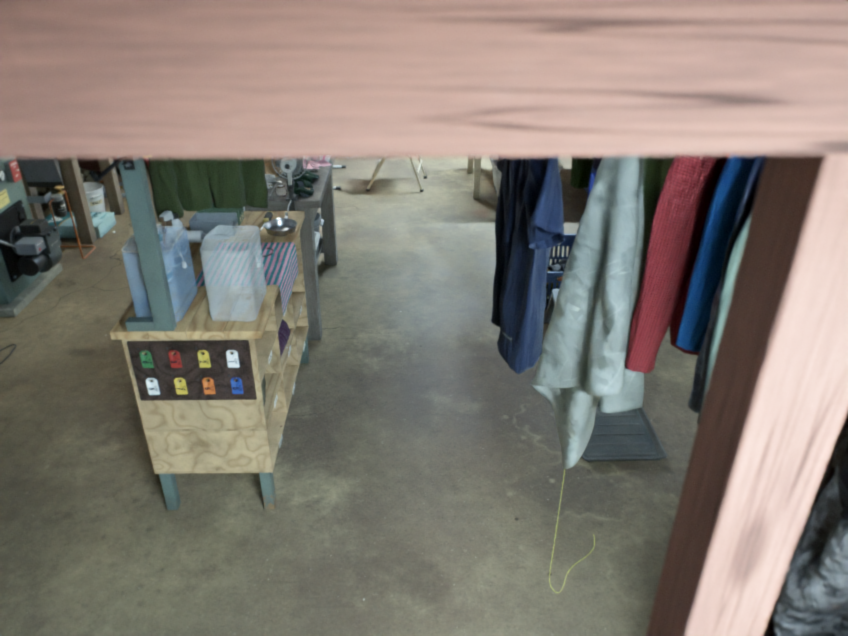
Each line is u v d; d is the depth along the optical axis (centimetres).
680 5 44.1
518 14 44.2
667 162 184.7
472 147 48.4
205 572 256.4
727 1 44.0
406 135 47.9
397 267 482.9
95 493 291.9
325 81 46.1
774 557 73.0
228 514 281.4
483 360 380.4
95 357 382.9
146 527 275.5
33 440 321.7
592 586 251.1
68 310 429.1
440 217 564.9
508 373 369.4
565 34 44.9
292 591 249.1
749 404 63.6
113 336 240.4
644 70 46.0
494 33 44.8
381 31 44.6
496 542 268.8
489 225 550.0
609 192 177.0
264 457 269.7
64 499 288.9
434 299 441.9
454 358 382.1
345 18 44.2
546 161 145.0
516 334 177.4
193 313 251.1
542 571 256.8
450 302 438.4
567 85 46.4
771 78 46.4
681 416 337.4
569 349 203.3
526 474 301.8
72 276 470.2
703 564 74.0
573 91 46.6
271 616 240.2
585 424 212.6
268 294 264.0
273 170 383.2
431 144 48.3
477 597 246.9
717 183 151.8
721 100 47.1
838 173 52.4
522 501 287.8
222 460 270.2
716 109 47.4
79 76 45.7
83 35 44.5
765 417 63.8
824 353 60.4
